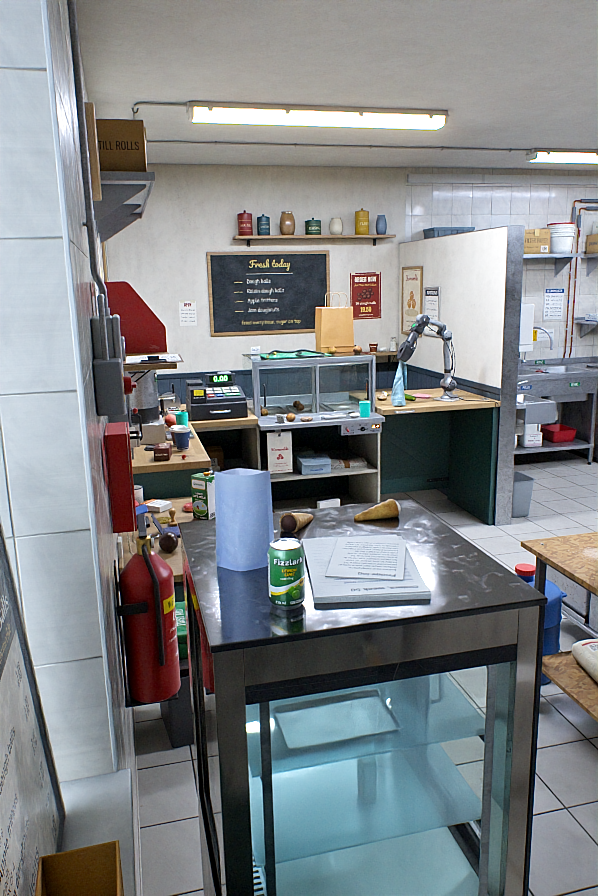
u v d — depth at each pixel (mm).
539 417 5051
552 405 5056
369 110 4121
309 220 6058
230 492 1393
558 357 7103
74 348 1199
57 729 1340
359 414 4766
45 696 1320
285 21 2744
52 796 1192
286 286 6268
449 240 5474
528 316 4841
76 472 1246
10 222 1136
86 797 1320
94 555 1284
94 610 1308
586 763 2597
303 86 3652
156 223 5902
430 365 5990
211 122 4403
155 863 2193
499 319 4844
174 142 4917
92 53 3061
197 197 5937
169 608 1935
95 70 3300
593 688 2686
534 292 6885
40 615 1285
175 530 2900
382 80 3578
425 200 6423
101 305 1684
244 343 6297
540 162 6228
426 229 6364
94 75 3377
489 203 6578
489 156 5862
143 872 2161
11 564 1253
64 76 1454
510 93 3889
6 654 1035
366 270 6427
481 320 5087
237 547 1408
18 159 1120
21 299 1164
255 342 6319
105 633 1321
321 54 3149
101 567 1372
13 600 1143
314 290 6337
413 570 1365
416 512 1747
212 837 1616
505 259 4711
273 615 1221
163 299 6046
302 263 6259
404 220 6415
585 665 2773
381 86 3687
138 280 5963
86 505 1263
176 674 1993
